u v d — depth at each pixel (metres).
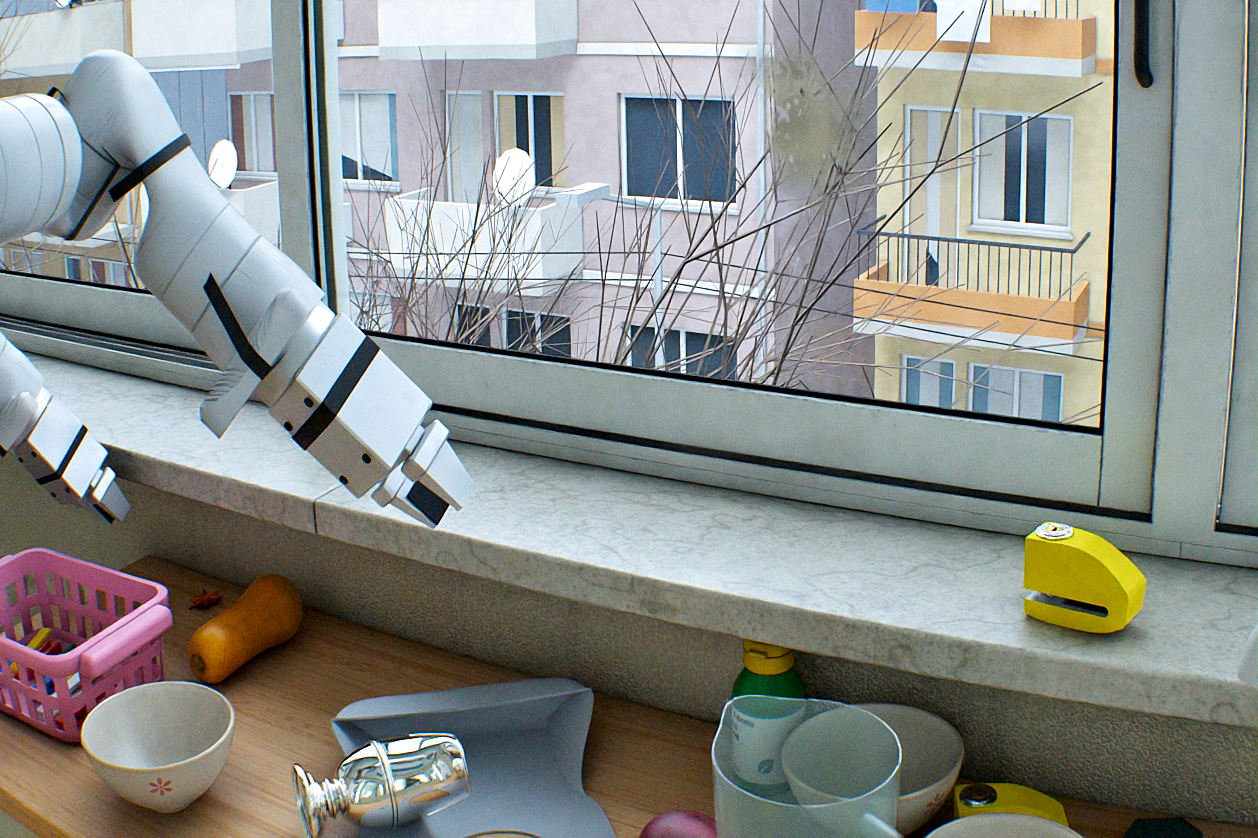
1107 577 0.834
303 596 1.258
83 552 1.426
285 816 0.922
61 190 0.657
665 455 1.124
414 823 0.922
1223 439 0.929
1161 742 0.906
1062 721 0.938
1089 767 0.935
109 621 1.118
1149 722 0.908
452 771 0.895
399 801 0.889
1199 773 0.897
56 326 1.554
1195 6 0.865
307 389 0.759
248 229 0.768
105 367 1.442
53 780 0.930
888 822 0.849
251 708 1.067
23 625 1.127
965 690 0.967
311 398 0.763
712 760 1.011
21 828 0.925
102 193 0.724
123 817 0.898
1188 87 0.879
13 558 1.123
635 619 1.085
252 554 1.280
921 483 1.050
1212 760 0.891
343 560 1.221
